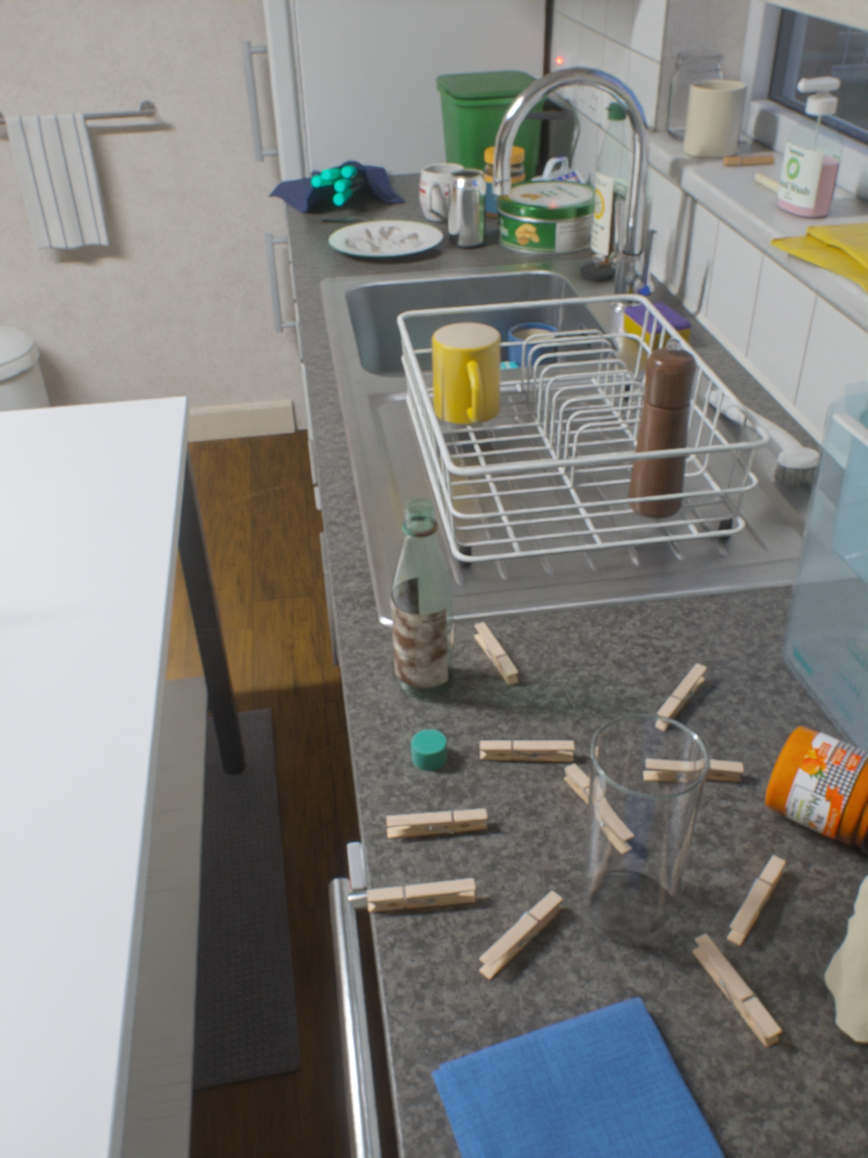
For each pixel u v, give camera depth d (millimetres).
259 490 2907
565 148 2128
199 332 2980
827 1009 618
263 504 2844
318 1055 1538
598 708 837
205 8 2511
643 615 937
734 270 1386
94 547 1245
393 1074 591
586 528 1065
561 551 988
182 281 2888
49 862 855
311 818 1916
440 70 2148
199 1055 1535
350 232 1846
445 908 683
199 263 2866
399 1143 560
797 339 1233
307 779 1997
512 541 1005
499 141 1383
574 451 1057
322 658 2295
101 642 1094
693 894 687
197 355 3020
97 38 2513
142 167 2699
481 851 721
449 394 1193
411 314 1230
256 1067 1518
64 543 1253
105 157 2671
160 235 2806
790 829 731
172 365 3026
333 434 1242
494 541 1003
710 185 1373
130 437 1478
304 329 1517
